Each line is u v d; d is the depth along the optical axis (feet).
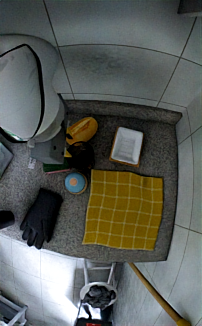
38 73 0.343
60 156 0.749
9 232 1.475
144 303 1.329
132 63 0.966
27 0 0.347
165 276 1.176
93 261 3.907
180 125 1.549
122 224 1.433
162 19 0.481
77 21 0.605
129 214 1.453
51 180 1.603
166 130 1.658
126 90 1.334
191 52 0.663
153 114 1.551
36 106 0.391
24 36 0.326
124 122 1.712
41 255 4.015
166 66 0.901
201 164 1.068
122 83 1.240
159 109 1.480
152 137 1.647
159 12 0.432
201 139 1.081
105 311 2.947
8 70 0.272
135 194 1.498
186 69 0.852
